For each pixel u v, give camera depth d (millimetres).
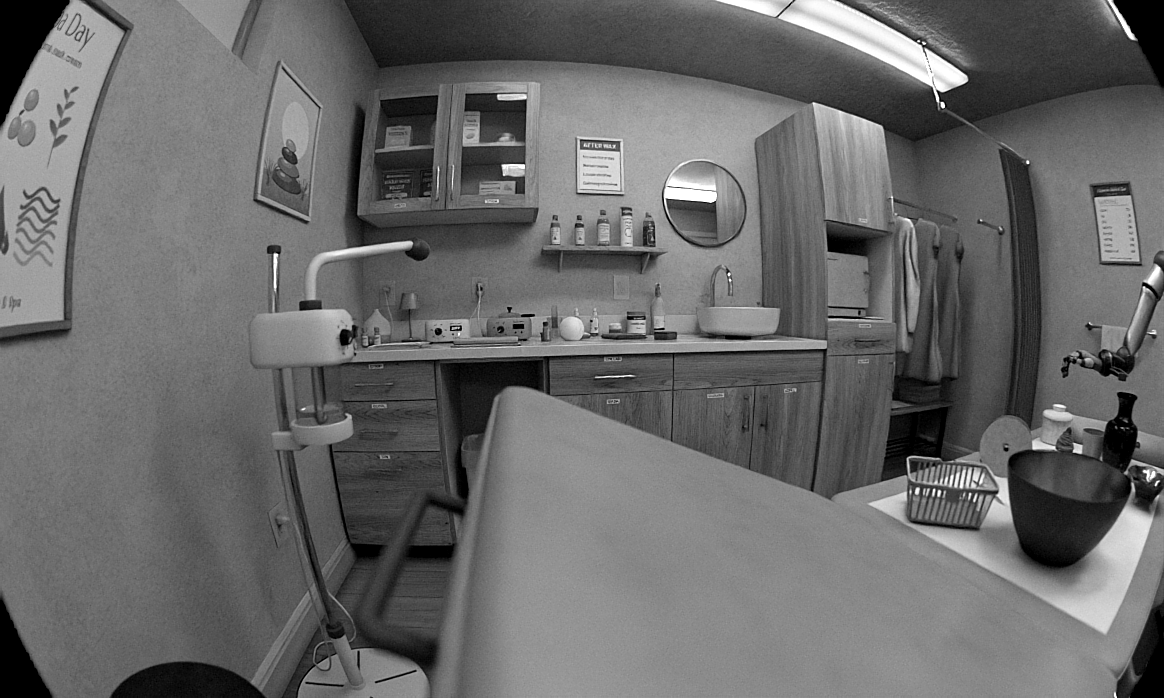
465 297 2021
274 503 1015
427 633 1163
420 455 1520
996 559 389
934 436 2496
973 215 2018
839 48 1540
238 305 893
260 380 1008
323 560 1272
